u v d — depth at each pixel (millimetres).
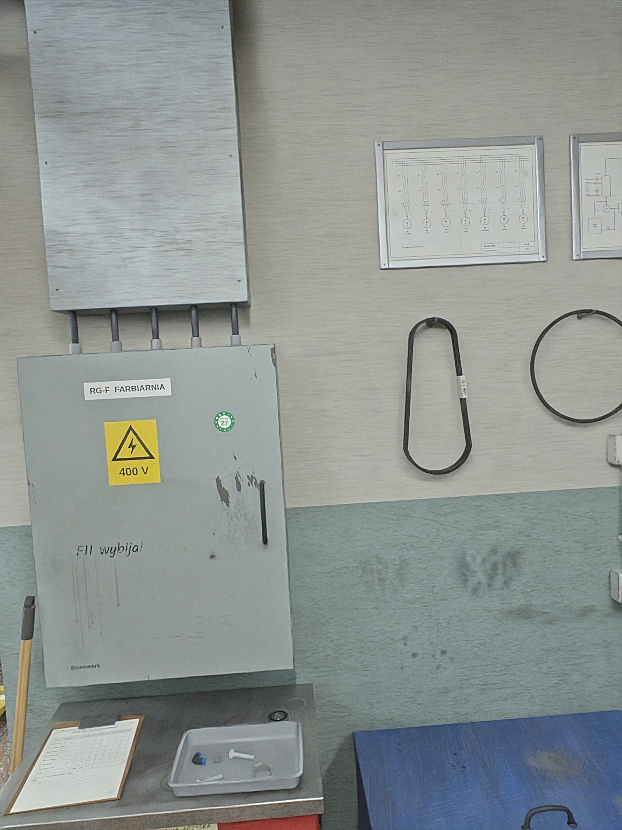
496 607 1658
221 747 1368
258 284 1567
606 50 1573
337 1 1531
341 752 1663
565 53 1568
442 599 1649
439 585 1646
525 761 1455
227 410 1386
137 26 1392
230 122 1416
